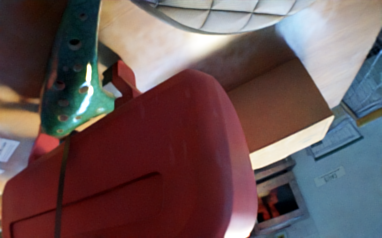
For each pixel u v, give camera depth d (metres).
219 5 0.089
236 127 0.086
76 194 0.088
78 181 0.091
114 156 0.085
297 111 0.182
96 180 0.085
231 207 0.055
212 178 0.059
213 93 0.075
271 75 0.202
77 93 0.113
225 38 0.148
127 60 0.140
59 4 0.087
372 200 1.658
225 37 0.147
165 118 0.080
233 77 0.198
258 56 0.179
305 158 2.060
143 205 0.074
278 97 0.193
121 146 0.086
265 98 0.199
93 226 0.080
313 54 0.199
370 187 1.706
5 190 0.129
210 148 0.063
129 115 0.090
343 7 0.143
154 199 0.073
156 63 0.152
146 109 0.087
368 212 1.639
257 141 0.192
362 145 1.860
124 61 0.139
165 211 0.066
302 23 0.152
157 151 0.077
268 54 0.180
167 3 0.083
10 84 0.117
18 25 0.086
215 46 0.153
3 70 0.105
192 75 0.082
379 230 1.532
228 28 0.106
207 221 0.053
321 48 0.192
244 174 0.074
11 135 0.166
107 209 0.080
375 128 1.847
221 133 0.066
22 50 0.100
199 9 0.089
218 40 0.148
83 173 0.091
